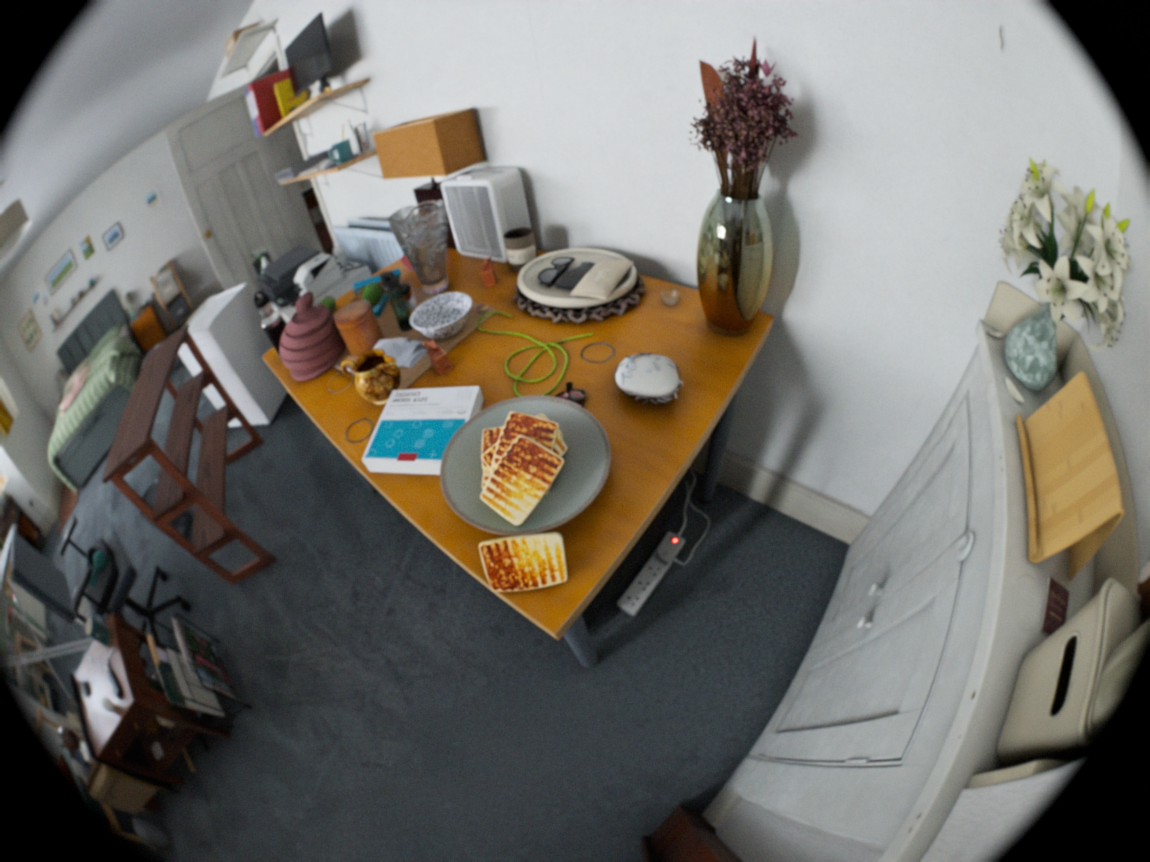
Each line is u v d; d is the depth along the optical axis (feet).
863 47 1.254
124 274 8.955
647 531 3.840
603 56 2.348
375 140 3.714
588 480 1.981
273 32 3.820
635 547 3.739
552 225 3.896
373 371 2.521
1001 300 1.535
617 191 3.197
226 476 5.703
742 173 1.979
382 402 2.710
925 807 0.362
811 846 0.764
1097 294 0.554
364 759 2.747
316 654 3.606
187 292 12.066
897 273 2.104
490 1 2.337
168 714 1.842
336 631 3.831
